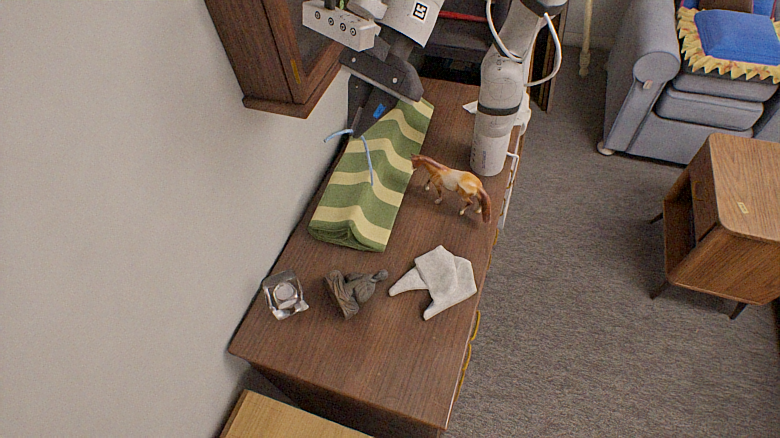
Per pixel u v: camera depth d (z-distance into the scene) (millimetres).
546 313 1783
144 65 556
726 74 1750
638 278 1853
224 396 952
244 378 1023
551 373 1637
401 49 537
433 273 941
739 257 1406
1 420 479
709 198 1455
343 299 879
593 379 1614
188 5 601
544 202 2130
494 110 942
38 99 441
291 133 966
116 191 561
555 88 2656
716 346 1657
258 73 710
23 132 435
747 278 1473
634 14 2029
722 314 1733
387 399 809
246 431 894
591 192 2151
